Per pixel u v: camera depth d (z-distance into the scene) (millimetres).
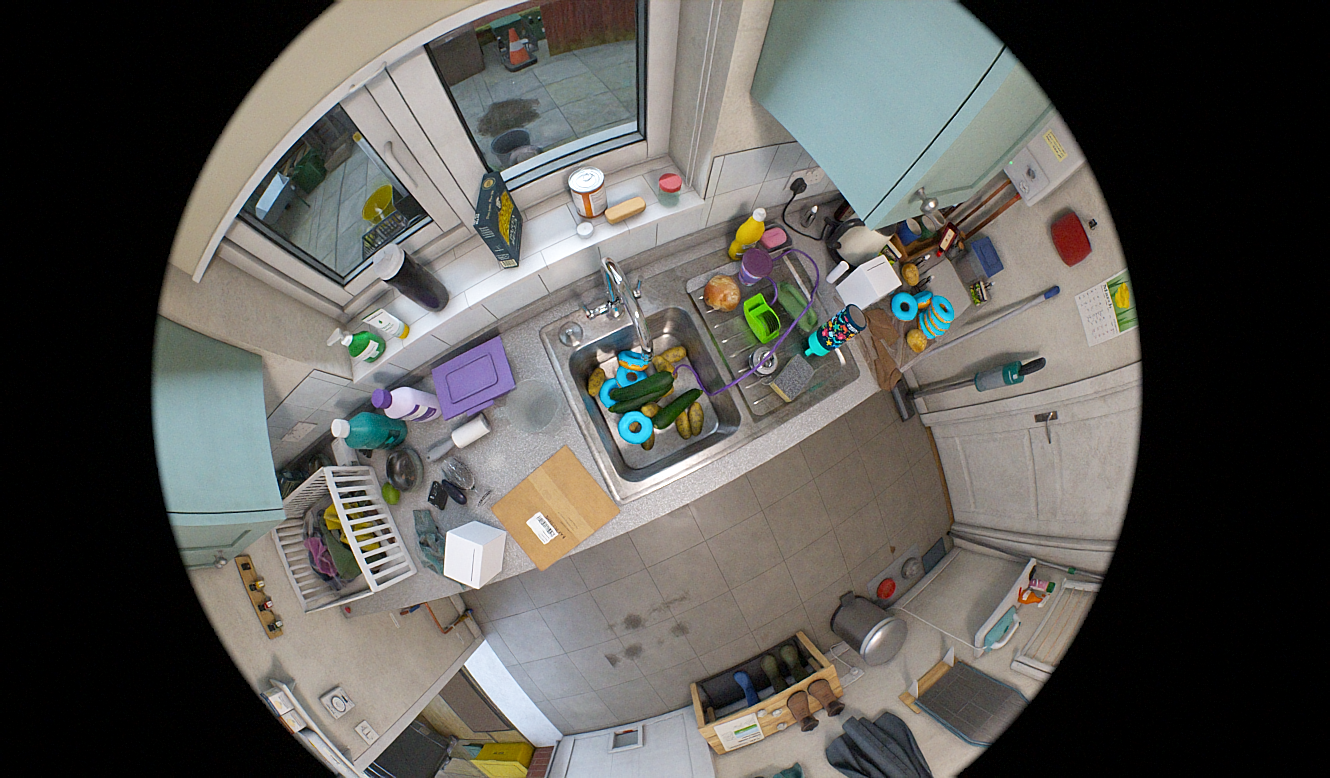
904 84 207
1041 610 539
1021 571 920
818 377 952
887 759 486
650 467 1058
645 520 890
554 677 1599
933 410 1708
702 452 914
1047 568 716
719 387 998
